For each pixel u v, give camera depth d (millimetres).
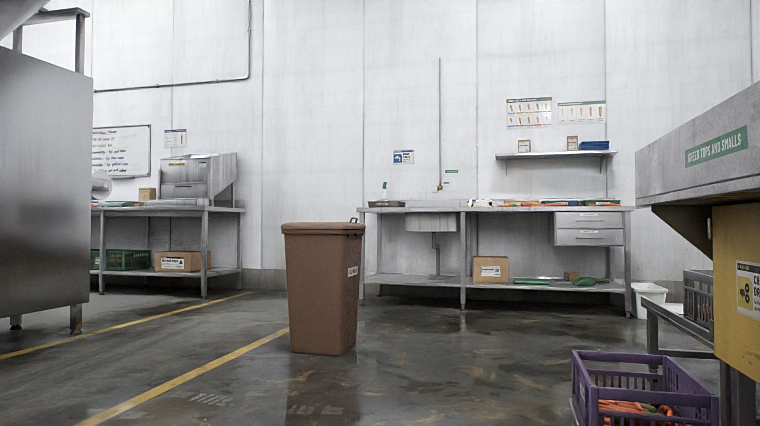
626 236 3775
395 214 4934
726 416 1457
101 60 5917
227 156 5153
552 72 4586
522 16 4669
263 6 5379
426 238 4847
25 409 1886
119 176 5730
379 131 5001
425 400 1996
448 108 4826
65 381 2223
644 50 4390
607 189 4437
